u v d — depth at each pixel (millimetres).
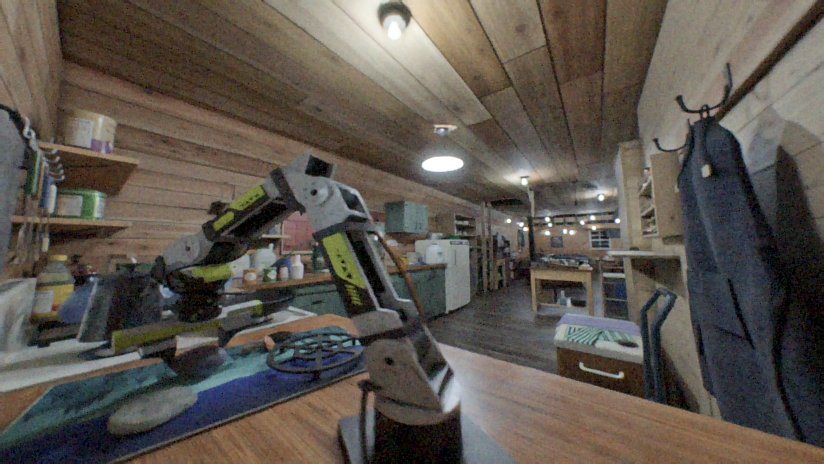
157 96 1421
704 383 630
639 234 1523
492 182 3425
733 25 524
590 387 380
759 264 373
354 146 2179
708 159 466
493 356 2009
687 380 1016
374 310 261
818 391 301
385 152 2320
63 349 534
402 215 3037
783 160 420
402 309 307
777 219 443
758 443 272
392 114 1651
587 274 3061
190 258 365
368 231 355
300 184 310
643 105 1391
